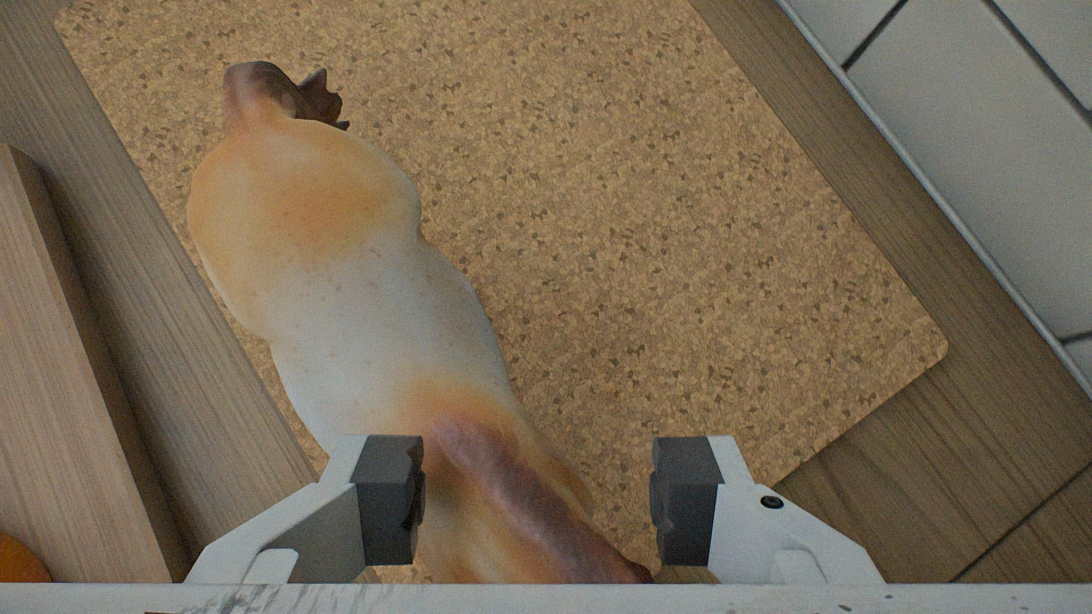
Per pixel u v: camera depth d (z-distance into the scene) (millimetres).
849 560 98
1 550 217
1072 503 282
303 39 295
